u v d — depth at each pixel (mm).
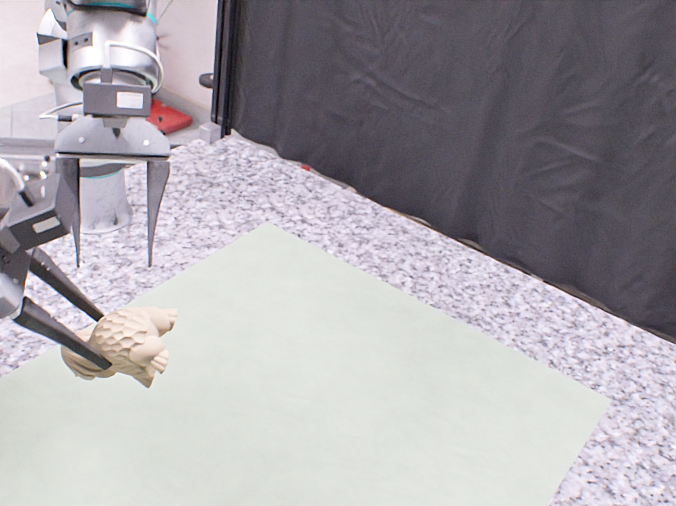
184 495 1168
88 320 1443
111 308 1478
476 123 1697
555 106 1588
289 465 1239
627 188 1581
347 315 1557
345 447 1285
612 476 1318
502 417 1390
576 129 1588
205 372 1377
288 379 1391
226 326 1481
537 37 1565
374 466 1262
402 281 1675
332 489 1214
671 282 1595
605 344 1600
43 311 793
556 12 1516
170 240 1677
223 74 1975
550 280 1748
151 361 840
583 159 1599
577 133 1589
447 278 1707
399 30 1713
